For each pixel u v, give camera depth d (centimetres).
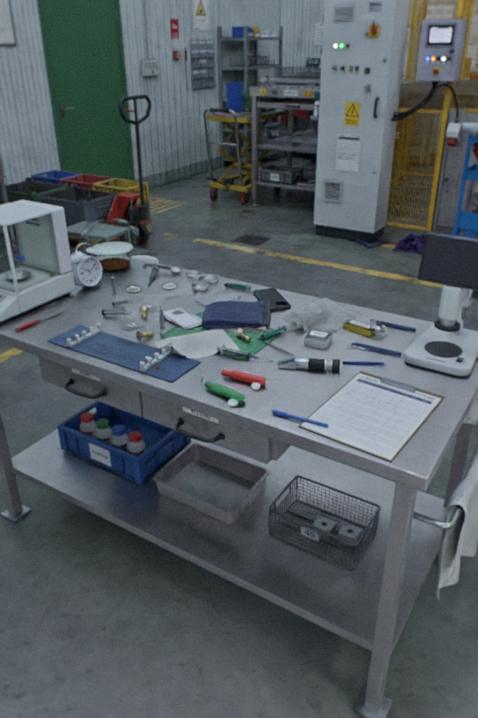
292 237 557.6
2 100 544.3
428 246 155.4
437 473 256.0
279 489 213.0
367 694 163.2
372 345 173.6
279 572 180.0
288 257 507.2
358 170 516.1
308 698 169.6
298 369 161.5
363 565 182.1
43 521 232.7
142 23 664.4
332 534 178.4
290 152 697.1
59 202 510.9
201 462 226.4
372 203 521.3
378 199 521.1
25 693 171.7
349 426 137.0
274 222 603.1
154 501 208.1
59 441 239.5
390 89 482.8
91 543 222.4
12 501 230.7
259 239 558.1
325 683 173.5
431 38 461.9
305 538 191.0
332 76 496.4
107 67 637.9
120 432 219.8
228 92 644.9
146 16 663.4
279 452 149.6
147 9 665.5
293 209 647.5
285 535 192.3
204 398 149.0
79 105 618.9
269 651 182.7
